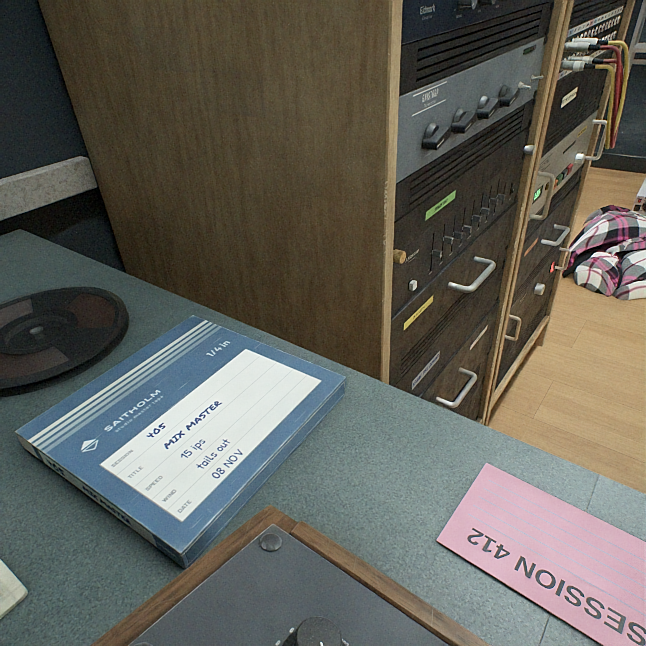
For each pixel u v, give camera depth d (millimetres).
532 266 1239
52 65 769
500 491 350
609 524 326
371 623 240
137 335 530
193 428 390
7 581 316
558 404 1491
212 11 542
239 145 614
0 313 563
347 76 484
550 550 314
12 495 372
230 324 538
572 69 893
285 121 554
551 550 314
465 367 1028
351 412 422
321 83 505
